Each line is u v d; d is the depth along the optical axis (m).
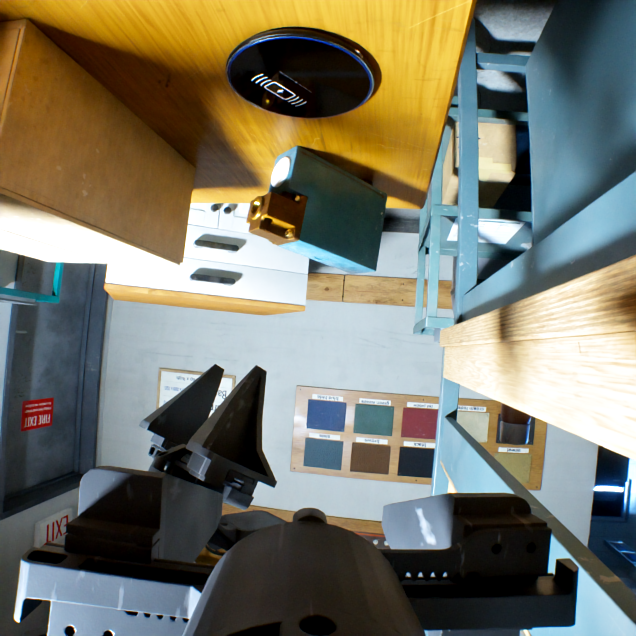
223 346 3.105
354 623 0.064
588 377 0.269
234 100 0.317
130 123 0.335
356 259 0.431
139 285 1.514
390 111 0.318
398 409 2.887
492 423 2.792
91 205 0.300
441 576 0.120
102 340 3.130
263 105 0.309
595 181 0.648
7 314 2.218
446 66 0.254
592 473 2.673
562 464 2.710
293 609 0.066
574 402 0.287
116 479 0.133
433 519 0.151
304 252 0.423
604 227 0.322
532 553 0.123
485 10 1.033
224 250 1.616
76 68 0.266
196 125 0.360
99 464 3.131
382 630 0.064
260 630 0.062
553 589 0.118
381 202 0.454
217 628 0.066
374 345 2.963
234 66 0.261
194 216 1.600
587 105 0.671
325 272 3.056
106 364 3.212
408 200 0.514
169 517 0.141
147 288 1.526
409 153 0.388
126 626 0.114
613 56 0.578
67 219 0.277
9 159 0.224
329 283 3.025
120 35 0.239
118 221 0.335
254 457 0.297
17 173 0.231
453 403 0.975
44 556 0.117
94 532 0.123
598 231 0.332
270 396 3.026
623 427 0.219
